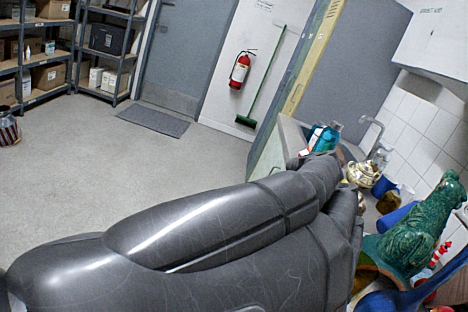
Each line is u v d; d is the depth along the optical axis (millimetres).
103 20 2561
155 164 2090
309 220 69
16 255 976
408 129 1052
